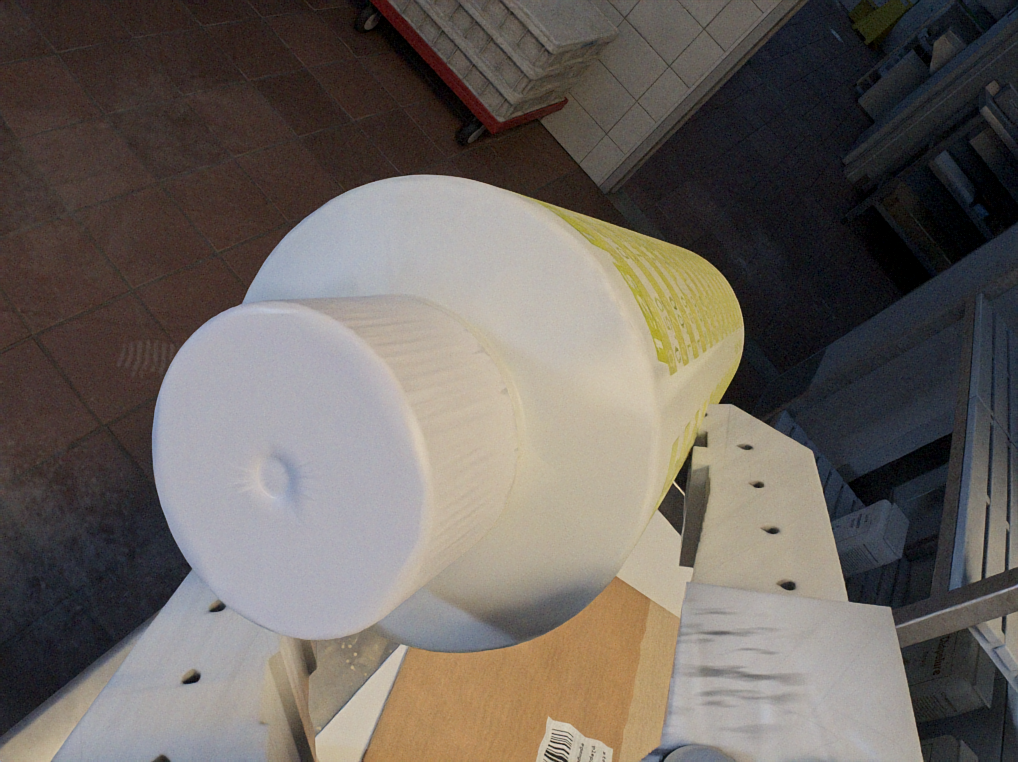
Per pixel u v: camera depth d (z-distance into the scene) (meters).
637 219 2.517
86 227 1.342
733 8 1.985
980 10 5.599
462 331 0.066
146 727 0.060
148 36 1.669
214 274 1.459
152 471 1.198
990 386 0.863
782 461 0.097
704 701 0.050
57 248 1.287
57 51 1.493
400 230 0.073
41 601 1.006
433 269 0.071
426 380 0.055
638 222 2.511
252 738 0.059
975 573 0.596
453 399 0.057
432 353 0.058
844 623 0.056
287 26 1.980
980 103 3.266
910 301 2.015
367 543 0.053
